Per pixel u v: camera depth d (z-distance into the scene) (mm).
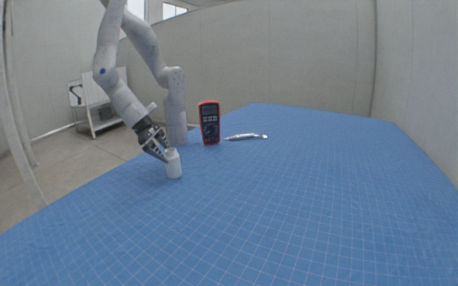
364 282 202
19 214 1022
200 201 436
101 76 367
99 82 373
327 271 241
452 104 439
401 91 1033
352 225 328
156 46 570
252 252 297
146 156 670
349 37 1752
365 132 886
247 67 2533
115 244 288
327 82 2108
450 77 436
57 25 2966
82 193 426
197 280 242
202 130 728
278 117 1157
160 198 441
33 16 2179
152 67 629
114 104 417
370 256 246
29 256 185
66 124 4099
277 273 252
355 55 1804
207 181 518
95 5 3803
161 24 2901
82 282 190
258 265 270
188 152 700
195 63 2897
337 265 247
